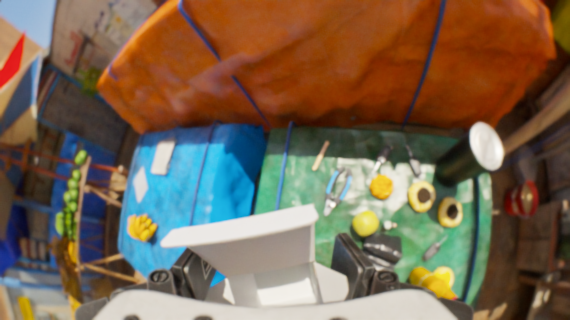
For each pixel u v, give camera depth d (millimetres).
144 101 660
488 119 357
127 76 475
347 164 502
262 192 559
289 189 535
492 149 208
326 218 479
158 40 352
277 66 454
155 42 356
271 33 332
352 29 304
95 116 2017
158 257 578
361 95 504
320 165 526
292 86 540
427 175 416
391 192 427
